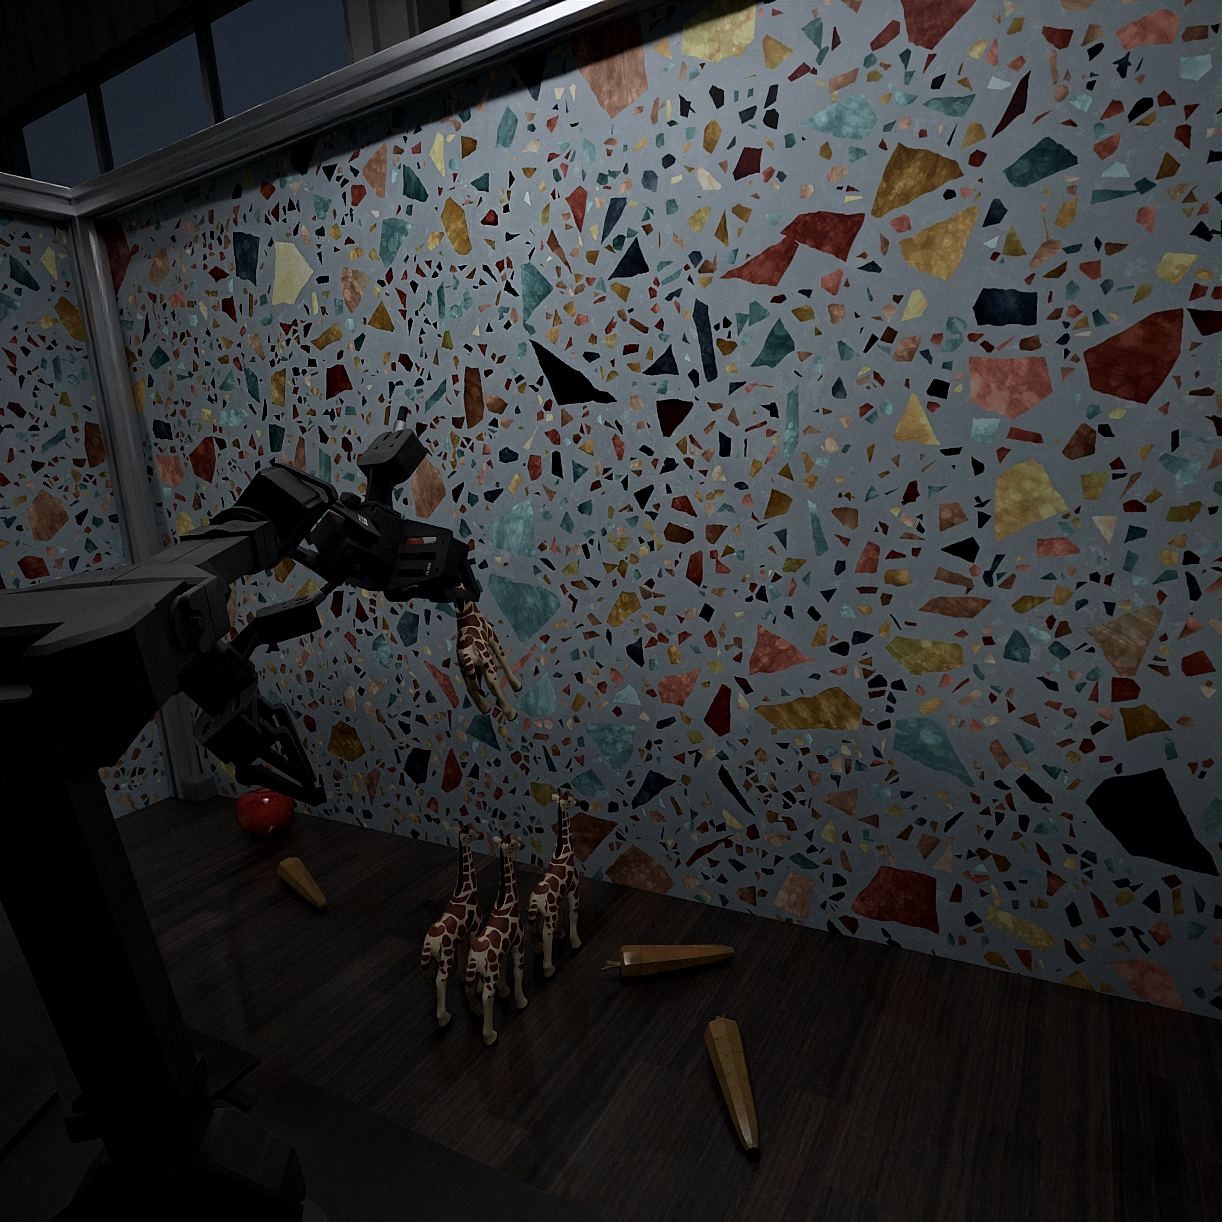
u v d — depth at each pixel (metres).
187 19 3.933
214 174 1.102
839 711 0.823
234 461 1.214
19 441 1.202
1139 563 0.670
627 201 0.828
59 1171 0.609
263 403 1.157
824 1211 0.559
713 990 0.797
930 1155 0.596
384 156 0.968
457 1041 0.753
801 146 0.736
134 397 1.305
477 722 1.074
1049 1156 0.587
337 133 0.996
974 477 0.719
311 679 1.225
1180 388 0.634
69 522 1.265
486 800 1.094
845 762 0.831
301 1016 0.805
